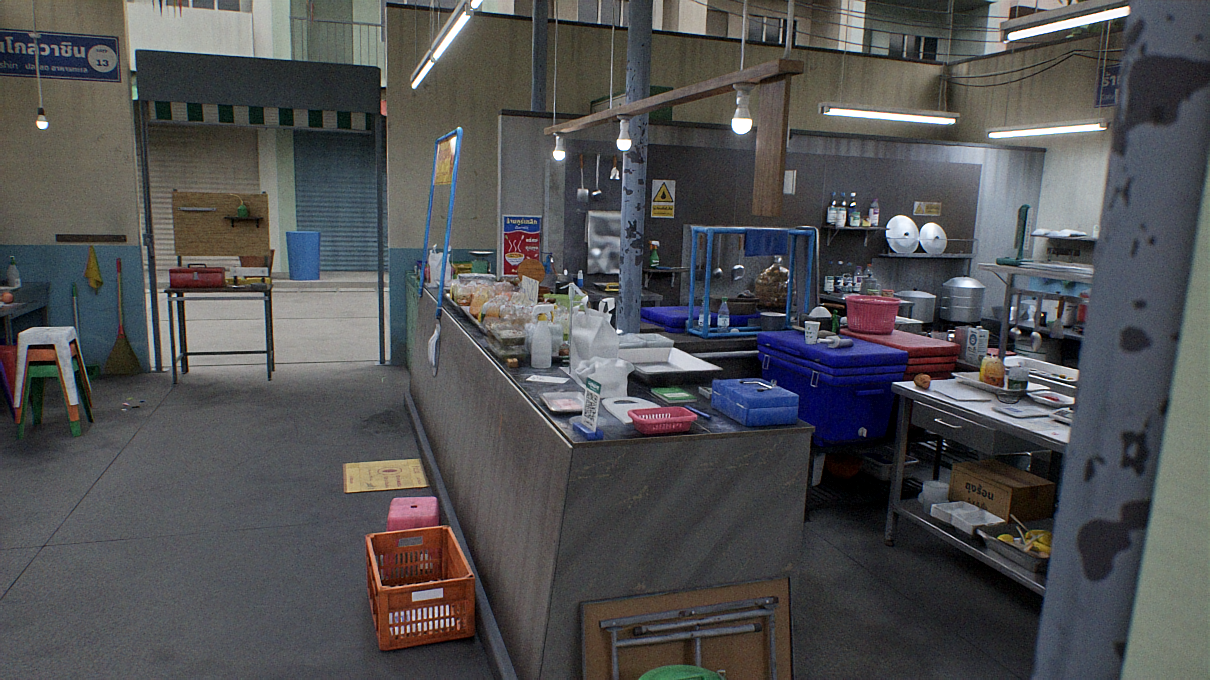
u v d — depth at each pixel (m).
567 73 7.563
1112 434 0.658
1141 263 0.630
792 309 5.092
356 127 7.089
